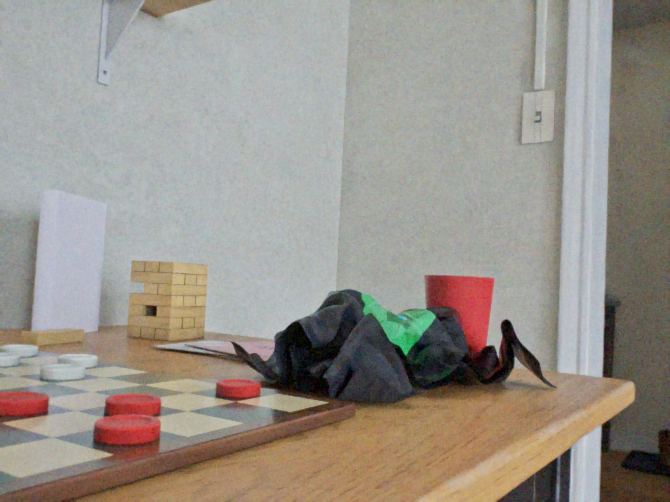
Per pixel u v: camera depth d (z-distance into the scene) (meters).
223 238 1.303
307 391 0.480
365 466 0.300
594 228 1.304
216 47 1.281
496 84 1.441
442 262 1.484
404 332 0.546
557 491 0.611
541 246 1.358
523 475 0.358
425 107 1.538
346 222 1.643
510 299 1.388
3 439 0.281
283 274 1.467
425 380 0.520
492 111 1.442
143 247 1.136
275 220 1.441
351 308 0.508
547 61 1.379
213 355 0.697
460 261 1.459
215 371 0.583
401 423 0.399
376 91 1.620
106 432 0.281
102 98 1.063
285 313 1.475
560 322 1.308
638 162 3.477
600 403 0.530
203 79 1.252
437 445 0.347
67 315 0.847
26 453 0.261
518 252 1.385
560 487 0.614
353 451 0.326
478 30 1.475
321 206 1.589
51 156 0.988
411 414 0.429
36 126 0.967
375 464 0.304
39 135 0.971
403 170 1.560
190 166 1.227
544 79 1.380
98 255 0.925
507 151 1.415
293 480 0.273
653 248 3.405
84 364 0.502
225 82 1.303
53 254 0.810
